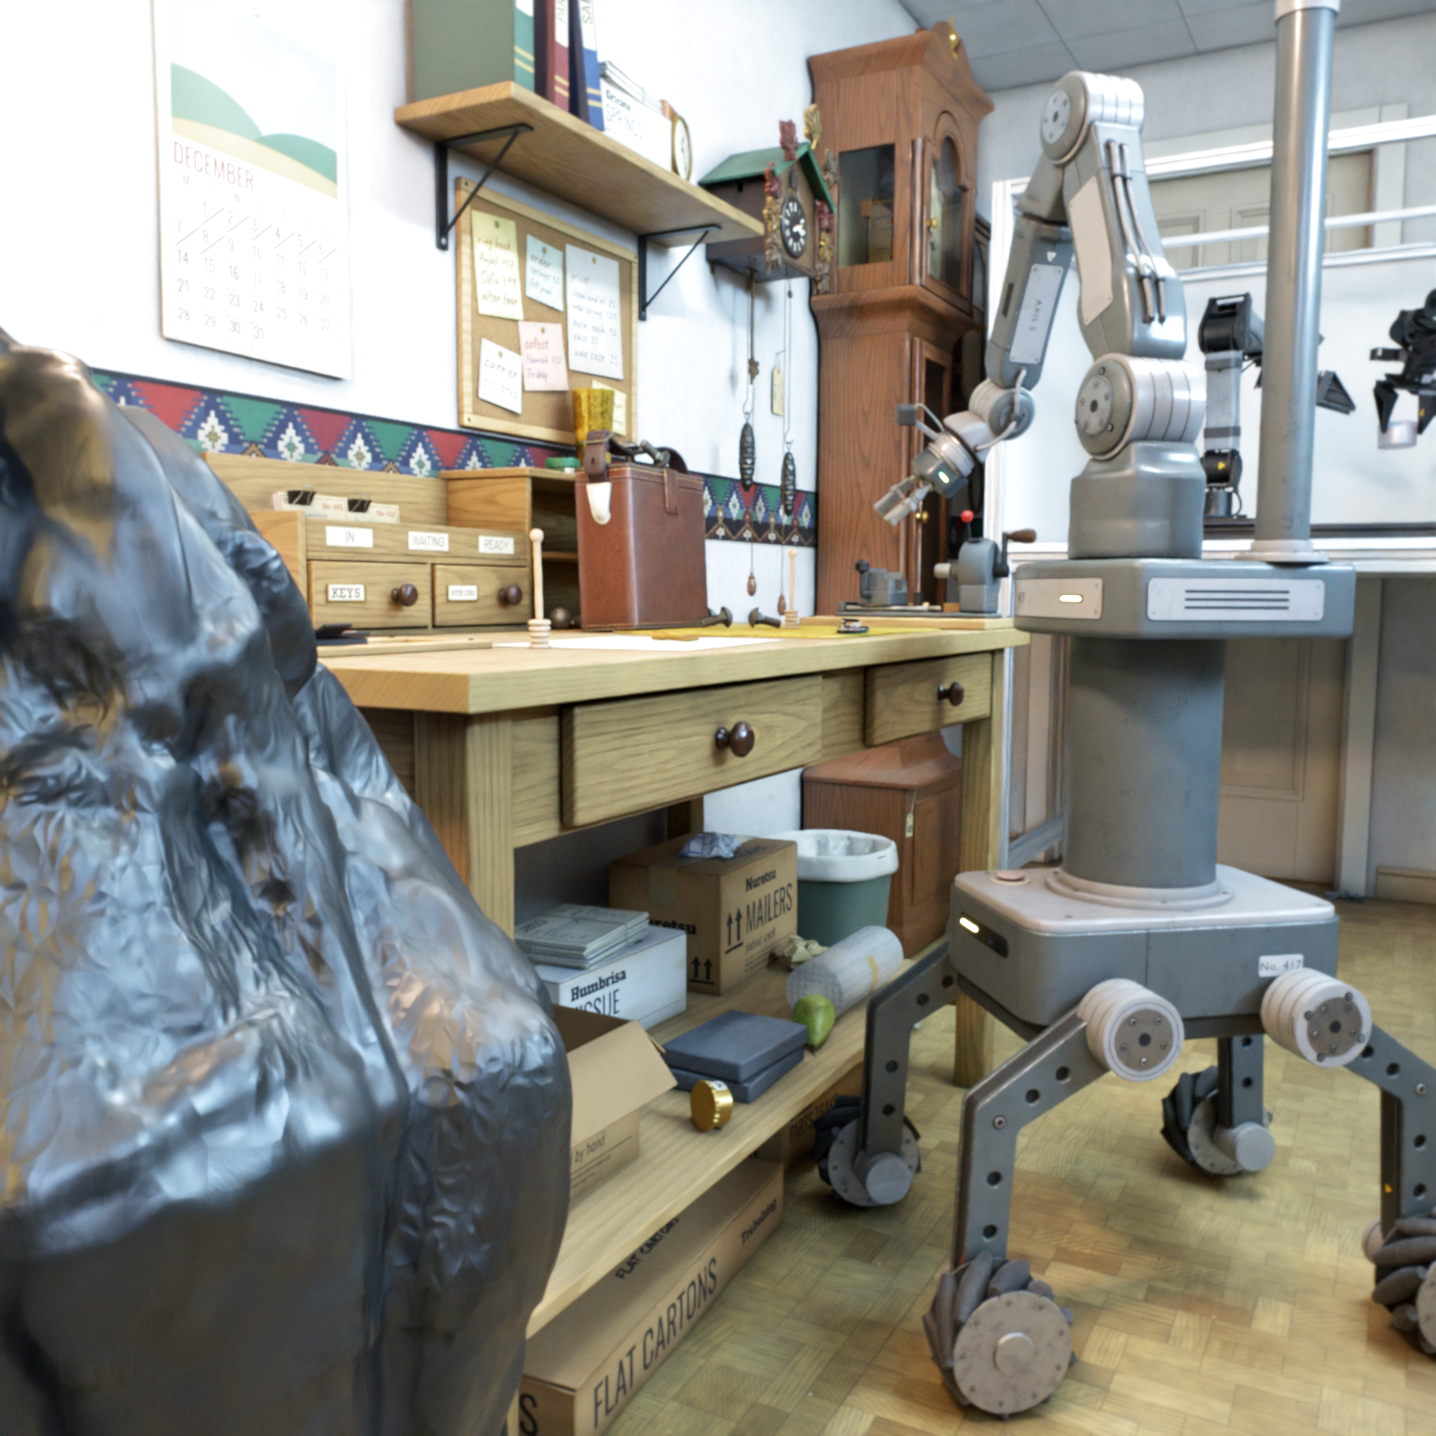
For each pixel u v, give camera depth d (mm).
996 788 2055
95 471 514
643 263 2211
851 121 2726
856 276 2748
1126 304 1401
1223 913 1389
